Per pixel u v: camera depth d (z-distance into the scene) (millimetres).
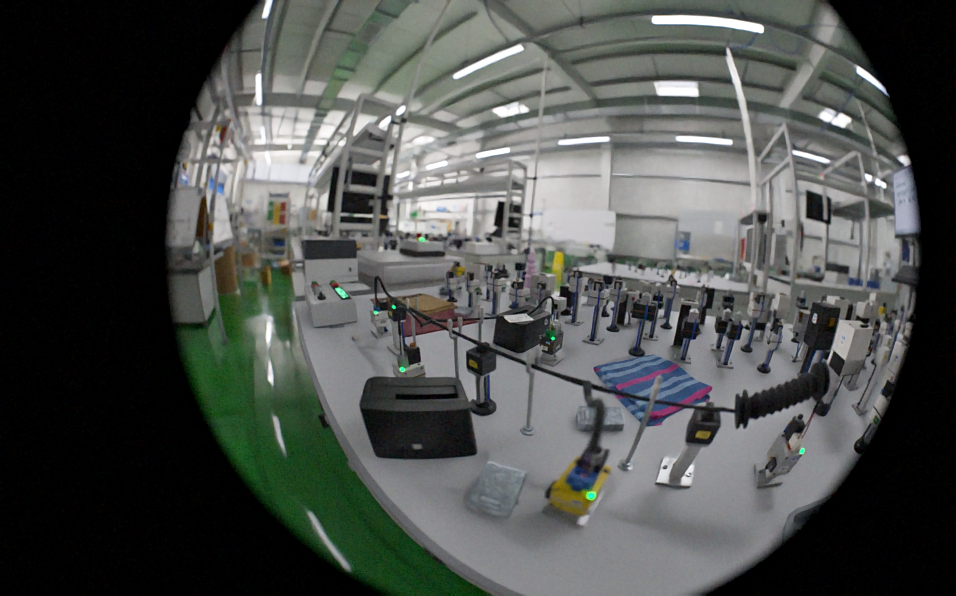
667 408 303
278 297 2127
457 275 1028
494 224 2938
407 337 500
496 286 728
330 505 270
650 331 619
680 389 350
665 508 123
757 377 338
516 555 81
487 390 318
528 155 8848
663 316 803
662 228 7414
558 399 353
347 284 816
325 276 733
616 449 234
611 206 8283
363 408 166
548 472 198
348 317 482
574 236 7335
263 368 807
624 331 681
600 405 141
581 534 109
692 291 1676
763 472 107
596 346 574
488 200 11092
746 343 483
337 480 444
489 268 891
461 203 12044
